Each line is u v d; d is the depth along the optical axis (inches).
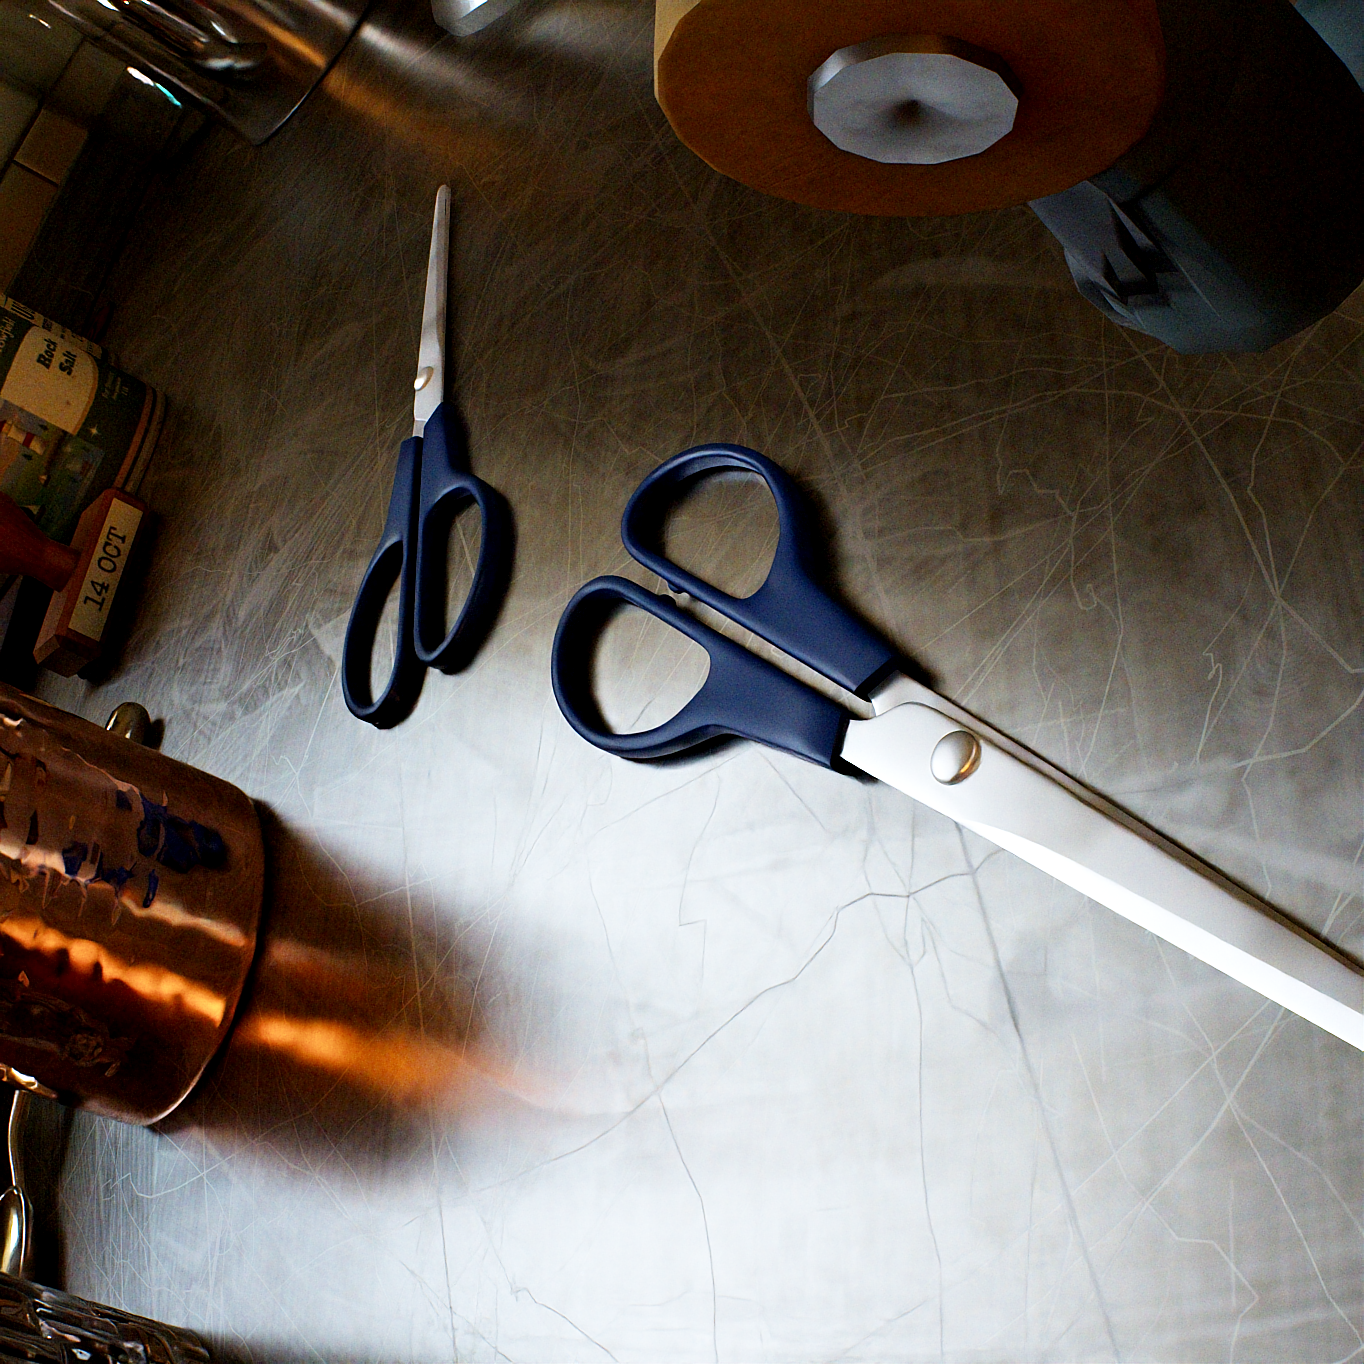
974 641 6.65
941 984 6.00
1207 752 5.45
